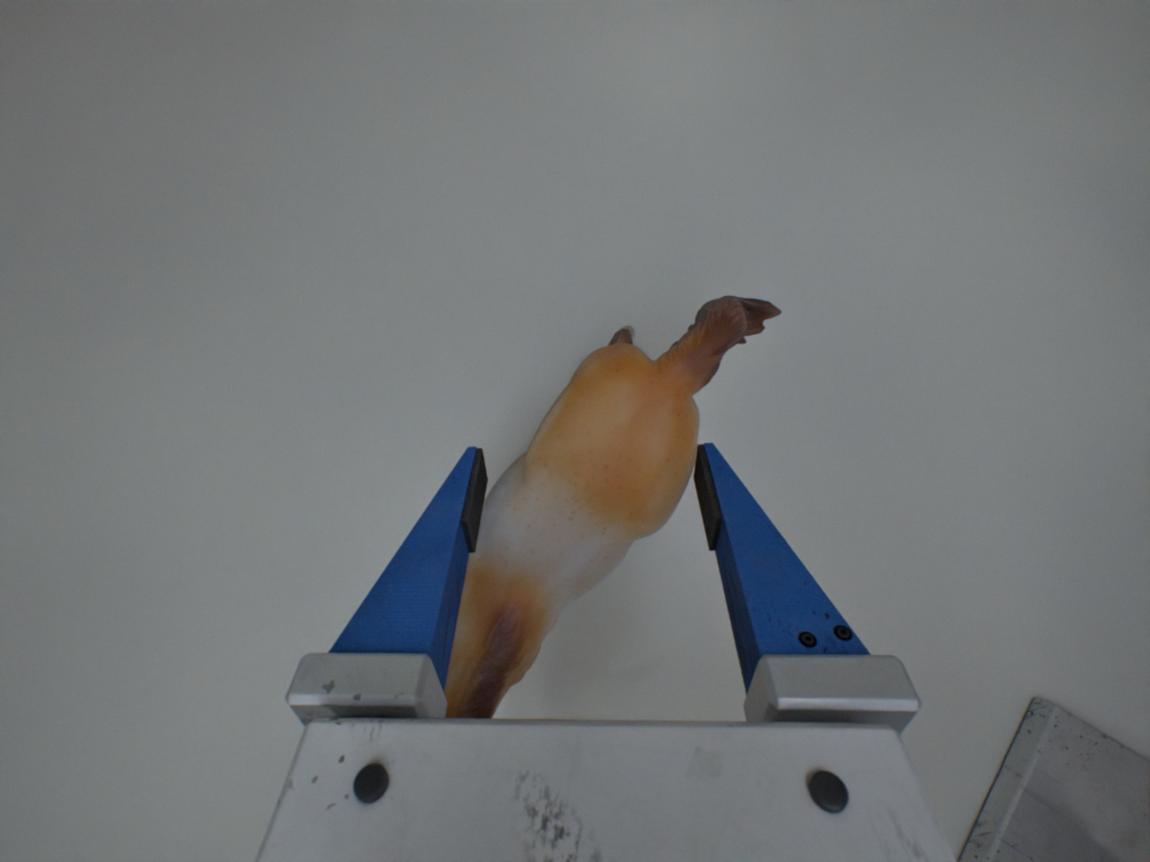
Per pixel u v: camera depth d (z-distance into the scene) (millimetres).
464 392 404
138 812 371
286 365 413
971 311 397
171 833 368
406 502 394
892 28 434
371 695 119
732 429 392
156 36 462
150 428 411
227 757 373
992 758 353
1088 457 378
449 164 433
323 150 440
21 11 470
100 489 405
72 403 416
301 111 446
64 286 431
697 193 420
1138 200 404
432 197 429
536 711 369
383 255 424
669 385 169
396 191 431
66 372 420
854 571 374
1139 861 326
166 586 392
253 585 390
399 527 391
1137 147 410
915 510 378
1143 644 360
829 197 415
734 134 426
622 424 164
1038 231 404
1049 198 407
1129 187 406
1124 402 383
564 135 432
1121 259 398
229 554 394
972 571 370
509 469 190
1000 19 430
